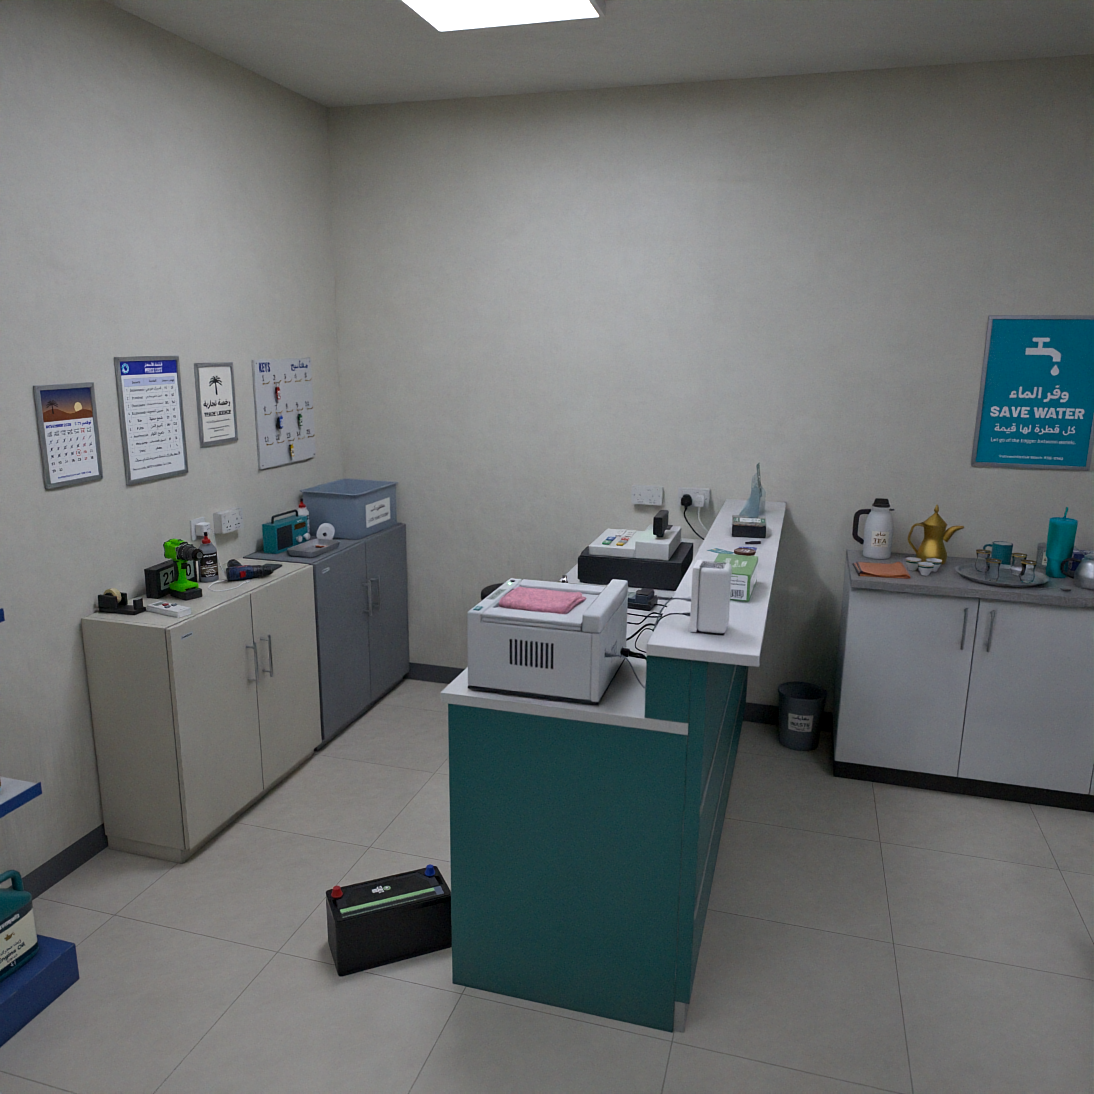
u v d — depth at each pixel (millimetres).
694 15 3037
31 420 2798
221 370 3670
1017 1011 2494
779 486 4083
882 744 3674
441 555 4650
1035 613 3399
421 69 3681
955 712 3563
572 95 3973
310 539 4237
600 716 2262
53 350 2859
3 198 2645
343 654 4090
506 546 4534
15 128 2666
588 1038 2383
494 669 2354
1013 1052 2350
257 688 3447
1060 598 3339
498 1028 2415
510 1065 2292
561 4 2827
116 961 2659
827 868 3160
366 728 4253
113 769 3140
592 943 2415
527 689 2338
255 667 3358
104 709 3091
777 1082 2248
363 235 4393
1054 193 3535
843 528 4042
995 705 3513
